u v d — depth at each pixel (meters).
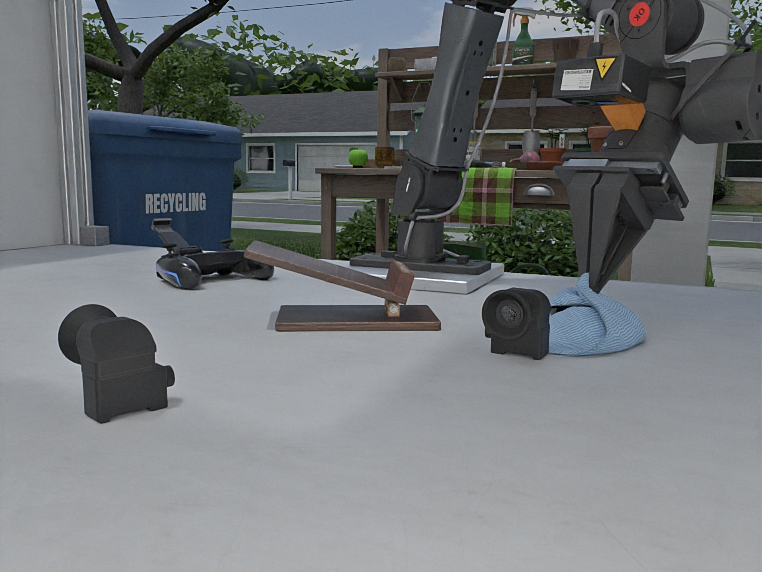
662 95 0.622
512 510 0.295
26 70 1.207
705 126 0.588
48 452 0.348
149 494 0.305
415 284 0.848
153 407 0.409
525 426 0.394
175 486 0.313
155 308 0.714
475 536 0.274
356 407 0.422
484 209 2.290
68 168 1.284
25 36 1.200
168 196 1.942
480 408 0.423
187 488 0.311
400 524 0.282
